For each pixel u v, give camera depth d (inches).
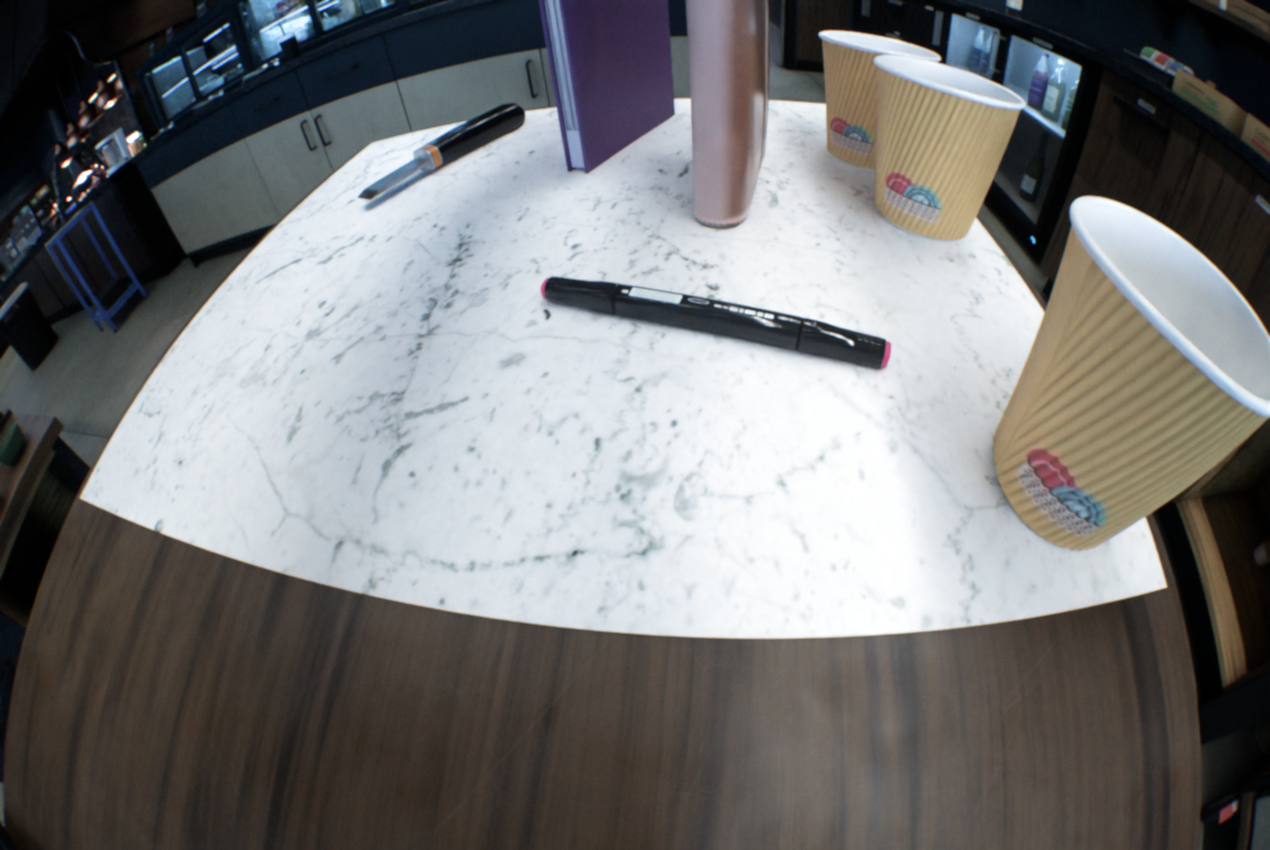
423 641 5.23
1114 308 3.07
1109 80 27.78
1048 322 4.39
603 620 5.29
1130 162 29.10
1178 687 3.19
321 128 64.37
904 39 84.45
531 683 4.89
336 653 5.12
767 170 12.14
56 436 23.78
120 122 129.52
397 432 7.32
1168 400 2.69
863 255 9.30
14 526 17.71
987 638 4.54
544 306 8.94
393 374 8.20
